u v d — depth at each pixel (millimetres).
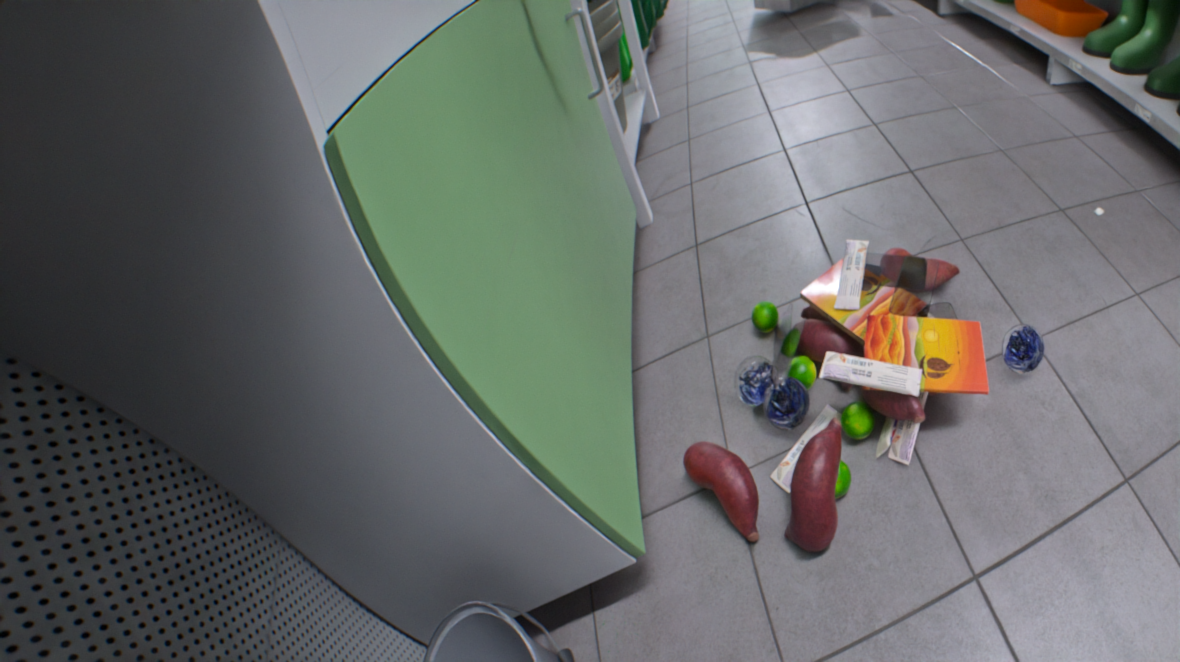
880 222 1043
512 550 357
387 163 116
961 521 678
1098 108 1513
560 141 485
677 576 593
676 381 776
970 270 969
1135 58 1327
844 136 1273
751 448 717
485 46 245
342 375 118
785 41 1822
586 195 581
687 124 1349
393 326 154
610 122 801
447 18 166
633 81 1283
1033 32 1542
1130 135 1413
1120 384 832
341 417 126
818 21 2006
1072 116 1446
